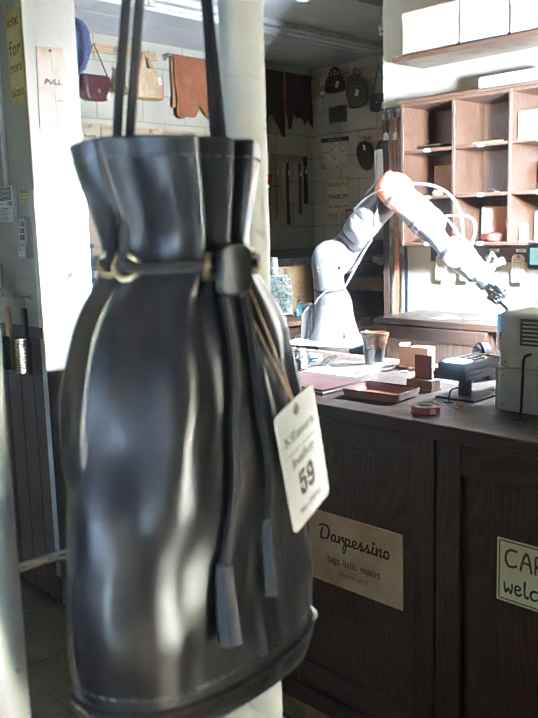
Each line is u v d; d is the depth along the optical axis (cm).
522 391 178.3
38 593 310.2
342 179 808.3
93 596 30.3
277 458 34.7
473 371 198.2
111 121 661.6
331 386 215.3
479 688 181.9
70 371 31.6
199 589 31.7
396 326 394.3
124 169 30.3
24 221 282.0
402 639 196.0
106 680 30.9
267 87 764.6
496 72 383.8
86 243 294.8
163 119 697.7
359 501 200.2
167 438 30.1
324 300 361.3
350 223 352.5
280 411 35.0
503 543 172.7
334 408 197.5
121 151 30.1
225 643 31.8
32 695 241.8
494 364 205.0
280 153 799.7
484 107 389.0
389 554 194.9
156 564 30.4
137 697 31.1
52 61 279.0
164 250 31.1
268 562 34.1
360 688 206.2
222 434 32.0
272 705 45.2
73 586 30.9
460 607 182.0
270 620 36.0
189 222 30.7
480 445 169.8
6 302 303.4
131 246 31.4
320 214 834.7
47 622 286.9
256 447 33.2
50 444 293.0
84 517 30.5
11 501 33.2
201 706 32.6
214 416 31.8
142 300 31.0
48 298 286.0
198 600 31.7
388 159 428.0
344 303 361.8
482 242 370.3
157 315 30.8
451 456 177.7
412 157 399.8
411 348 245.3
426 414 185.2
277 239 807.3
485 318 380.7
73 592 30.9
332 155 813.2
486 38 360.6
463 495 178.4
